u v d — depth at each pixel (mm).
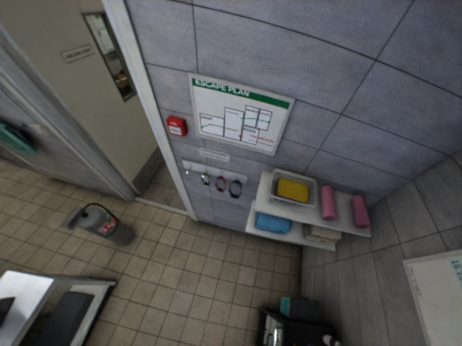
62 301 1072
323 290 1300
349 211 907
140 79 595
